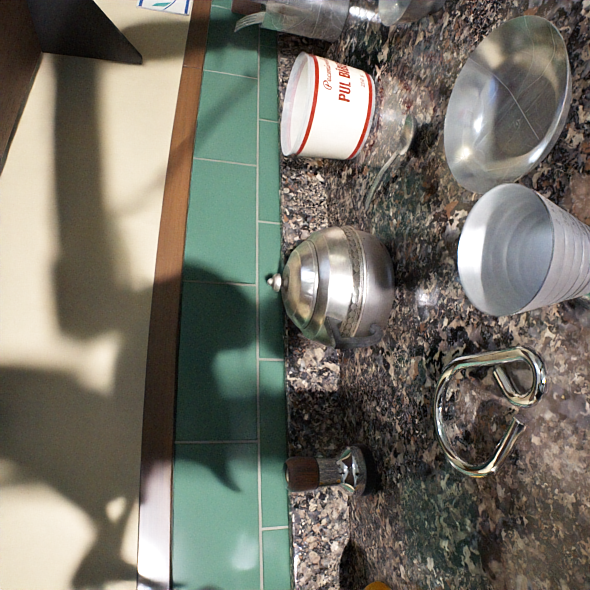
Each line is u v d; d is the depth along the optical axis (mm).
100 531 391
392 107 407
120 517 402
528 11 227
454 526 271
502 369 235
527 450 217
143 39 651
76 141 545
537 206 170
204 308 512
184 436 451
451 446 276
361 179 477
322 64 431
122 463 422
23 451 397
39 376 428
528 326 226
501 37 221
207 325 505
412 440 336
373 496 394
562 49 181
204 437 456
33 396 419
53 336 448
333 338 340
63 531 381
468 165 259
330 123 442
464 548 258
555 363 205
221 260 542
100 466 414
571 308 197
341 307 356
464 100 261
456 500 273
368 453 400
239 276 541
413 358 346
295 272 378
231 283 536
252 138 632
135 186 546
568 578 181
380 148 431
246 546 426
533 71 217
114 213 523
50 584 361
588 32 188
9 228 475
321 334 378
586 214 191
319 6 535
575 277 150
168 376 462
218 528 425
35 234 483
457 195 298
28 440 402
